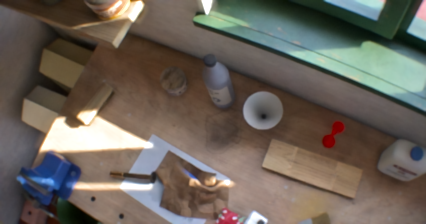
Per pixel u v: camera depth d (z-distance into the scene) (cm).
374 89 78.4
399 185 98.8
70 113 126.6
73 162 120.1
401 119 91.0
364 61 80.5
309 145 108.3
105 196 114.1
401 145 86.7
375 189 100.0
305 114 111.7
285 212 103.0
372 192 99.9
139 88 124.7
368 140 105.3
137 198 112.1
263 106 107.8
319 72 91.9
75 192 116.3
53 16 89.1
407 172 88.9
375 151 103.7
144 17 112.7
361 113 101.5
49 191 106.1
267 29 87.6
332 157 105.8
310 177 103.4
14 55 164.5
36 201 111.2
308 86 103.4
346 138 106.8
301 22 86.7
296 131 110.4
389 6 67.4
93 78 129.6
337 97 100.2
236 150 111.8
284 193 105.0
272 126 102.1
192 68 123.6
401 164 86.2
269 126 102.9
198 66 123.5
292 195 104.3
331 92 99.2
